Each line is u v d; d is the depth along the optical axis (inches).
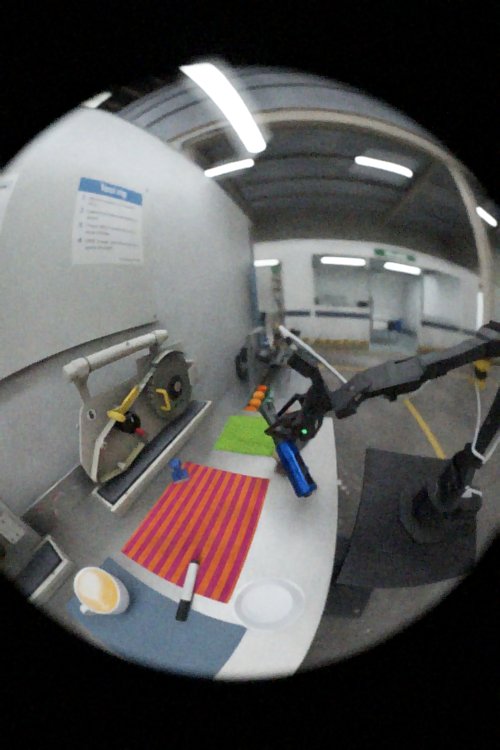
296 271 160.68
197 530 11.27
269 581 6.23
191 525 11.70
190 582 6.65
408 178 62.78
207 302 39.28
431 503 6.88
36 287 8.84
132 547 8.97
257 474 16.80
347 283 272.31
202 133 17.56
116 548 8.56
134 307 20.79
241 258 57.70
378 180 96.68
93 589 3.38
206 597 5.87
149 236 20.52
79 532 8.70
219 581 7.16
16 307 7.37
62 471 11.90
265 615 4.30
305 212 237.97
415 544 5.77
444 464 11.38
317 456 17.81
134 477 14.75
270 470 17.09
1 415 6.59
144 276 21.45
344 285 275.78
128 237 17.33
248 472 17.16
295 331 68.71
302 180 144.60
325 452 18.10
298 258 154.85
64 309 12.20
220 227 41.35
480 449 4.20
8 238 4.05
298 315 176.55
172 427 22.44
